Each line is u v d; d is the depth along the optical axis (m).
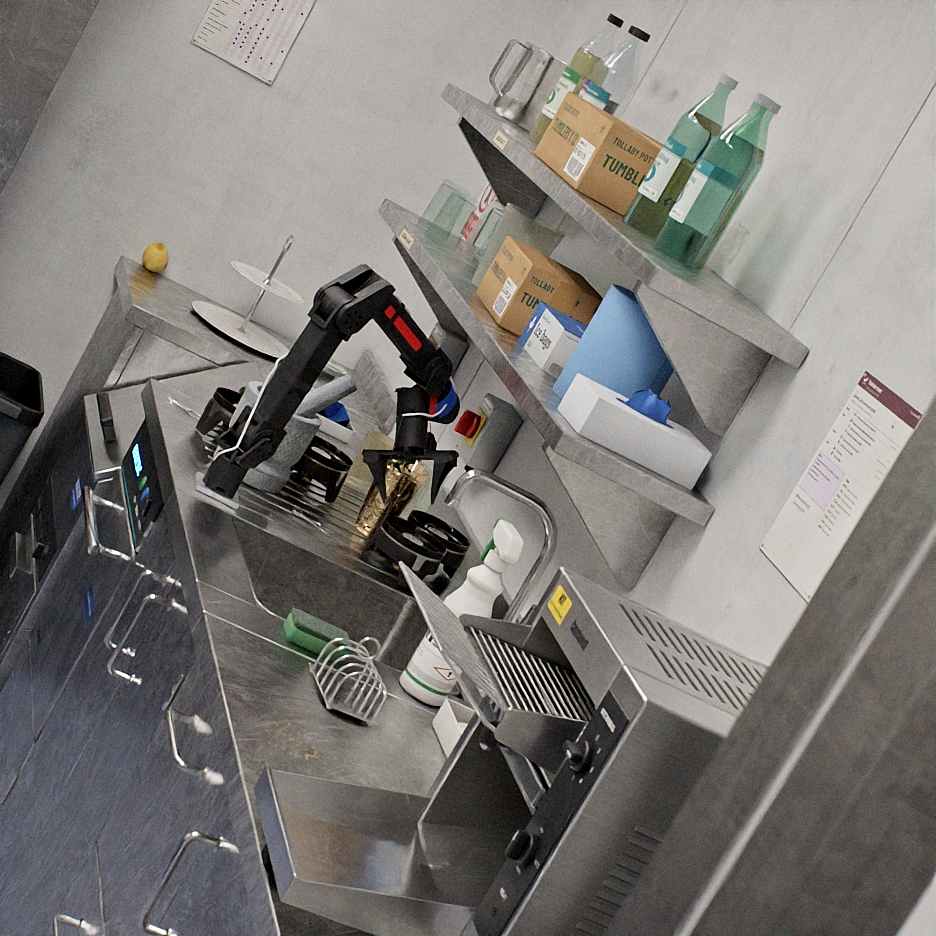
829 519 3.064
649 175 3.648
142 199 5.181
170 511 3.663
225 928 2.623
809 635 1.067
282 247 5.285
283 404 3.762
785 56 3.915
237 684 3.014
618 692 2.376
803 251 3.514
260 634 3.254
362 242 5.320
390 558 3.921
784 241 3.592
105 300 5.241
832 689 1.034
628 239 3.418
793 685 1.060
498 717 2.424
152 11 5.046
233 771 2.769
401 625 3.849
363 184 5.275
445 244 4.609
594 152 3.778
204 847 2.826
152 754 3.227
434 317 5.087
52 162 5.111
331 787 2.672
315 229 5.287
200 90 5.126
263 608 3.380
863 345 3.204
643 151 3.786
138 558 3.837
